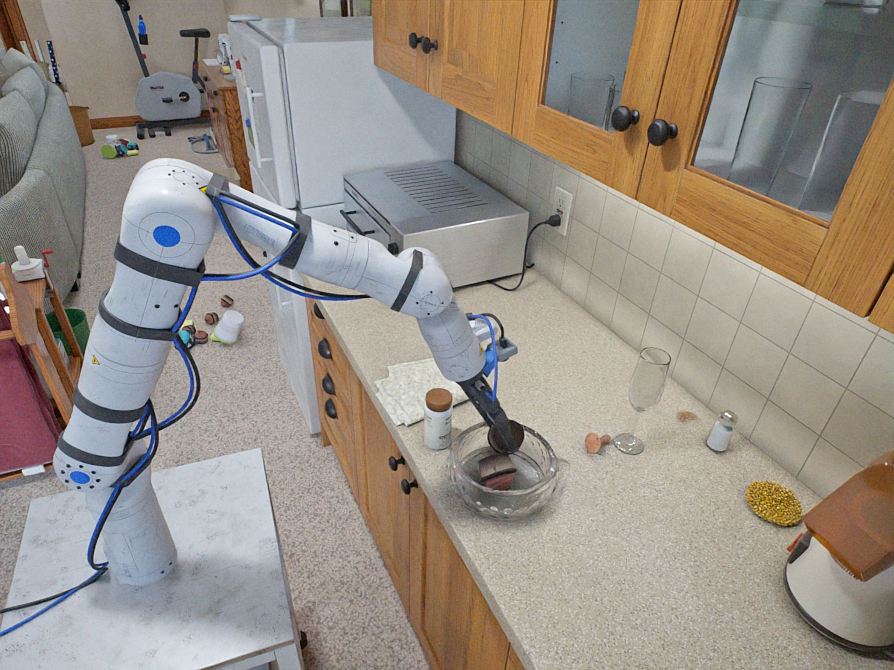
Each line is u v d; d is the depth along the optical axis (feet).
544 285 5.409
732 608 2.829
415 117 6.010
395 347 4.529
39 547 3.394
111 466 2.634
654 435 3.808
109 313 2.169
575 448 3.689
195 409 8.276
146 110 18.653
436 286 2.430
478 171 6.227
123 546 3.015
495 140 5.777
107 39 18.214
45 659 2.880
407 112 5.945
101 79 18.695
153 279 2.080
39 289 7.062
